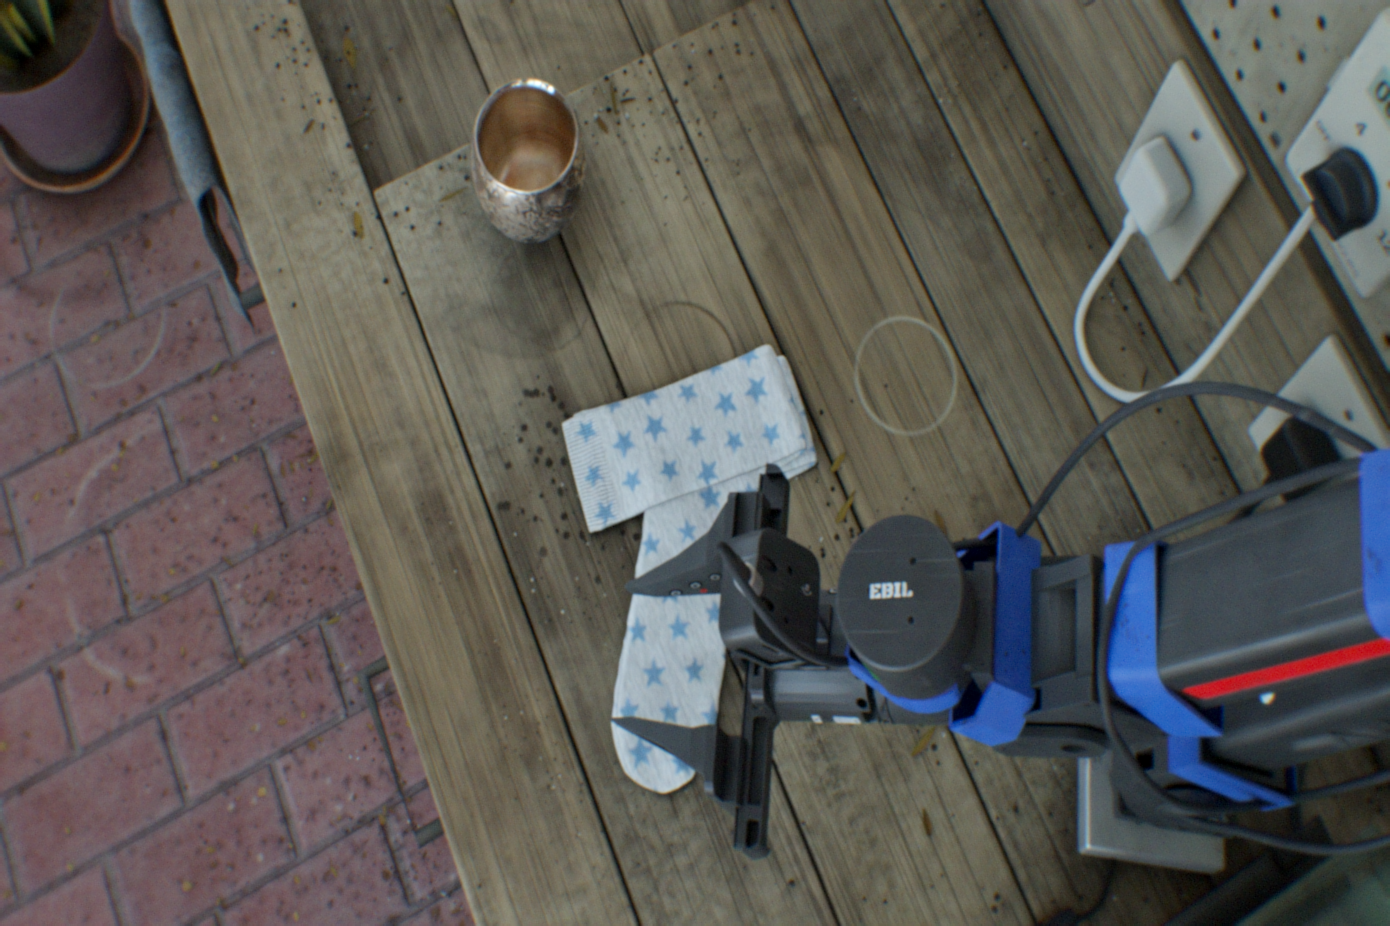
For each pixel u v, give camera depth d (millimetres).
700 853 855
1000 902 854
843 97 1015
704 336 956
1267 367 870
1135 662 638
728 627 682
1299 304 822
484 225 973
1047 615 692
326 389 933
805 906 849
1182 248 897
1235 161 826
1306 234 812
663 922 843
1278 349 854
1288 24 770
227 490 1836
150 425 1858
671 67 1017
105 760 1729
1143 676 636
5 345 1883
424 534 907
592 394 940
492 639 888
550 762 867
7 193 1948
